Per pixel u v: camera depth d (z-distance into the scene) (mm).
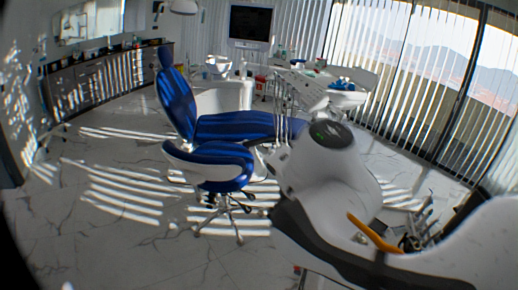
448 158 2766
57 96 1082
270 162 362
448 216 1560
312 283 420
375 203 239
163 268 723
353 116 3509
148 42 3159
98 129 1575
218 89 2031
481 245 85
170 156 628
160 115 2344
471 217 121
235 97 2157
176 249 894
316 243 163
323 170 258
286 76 1371
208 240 1058
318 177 270
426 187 2013
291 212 199
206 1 3661
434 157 2503
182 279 718
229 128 1558
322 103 1005
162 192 1278
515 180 1468
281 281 917
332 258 145
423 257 109
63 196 601
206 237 1074
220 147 1131
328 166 252
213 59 1866
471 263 79
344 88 1154
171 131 2091
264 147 2213
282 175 339
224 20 3716
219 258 959
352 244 153
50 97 942
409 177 2174
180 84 1420
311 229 179
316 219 193
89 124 1561
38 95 743
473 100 3284
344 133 263
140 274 593
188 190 1407
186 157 641
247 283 851
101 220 736
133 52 2516
